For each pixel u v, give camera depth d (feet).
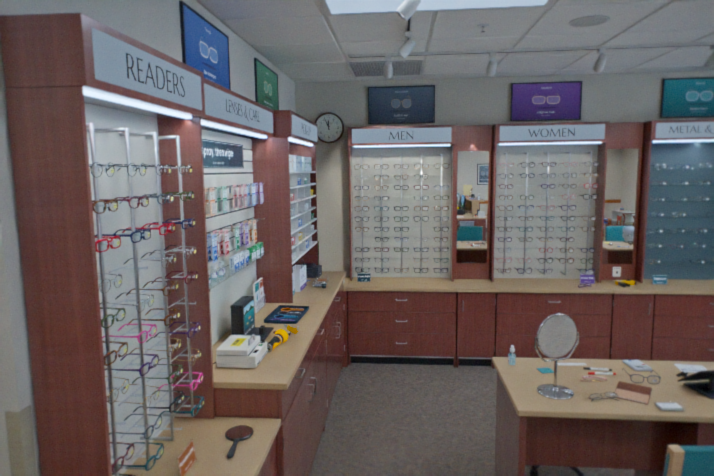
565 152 15.704
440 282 15.860
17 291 4.504
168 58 5.745
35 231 4.451
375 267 16.648
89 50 4.292
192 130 6.823
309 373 9.495
